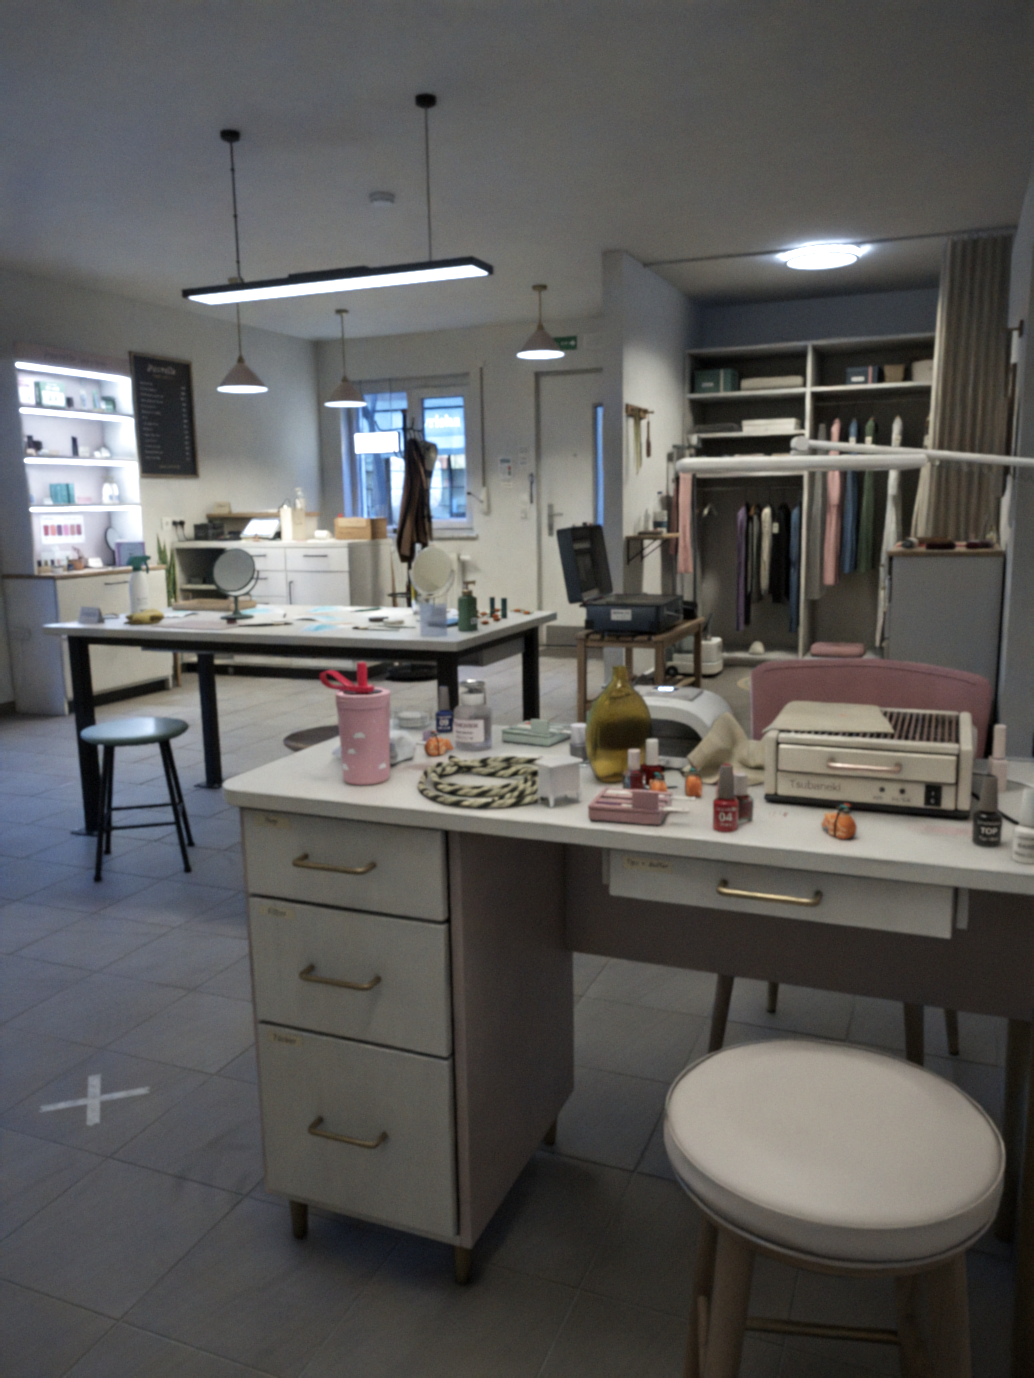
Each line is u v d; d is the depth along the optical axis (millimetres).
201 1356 1466
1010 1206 1647
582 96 3577
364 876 1473
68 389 6398
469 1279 1595
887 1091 1127
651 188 4652
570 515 8293
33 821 3997
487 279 6497
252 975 1605
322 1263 1642
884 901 1205
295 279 3769
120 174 4324
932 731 1380
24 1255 1671
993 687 4832
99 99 3527
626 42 3160
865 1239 938
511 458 8341
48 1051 2299
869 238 5632
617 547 6097
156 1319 1535
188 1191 1820
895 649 4966
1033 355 4094
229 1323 1525
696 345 7482
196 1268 1636
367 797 1458
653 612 5134
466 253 5807
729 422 7663
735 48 3216
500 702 6195
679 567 6875
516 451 8341
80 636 3716
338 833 1478
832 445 1469
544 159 4231
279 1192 1659
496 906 1557
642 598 5705
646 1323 1510
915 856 1181
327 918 1510
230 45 3132
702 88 3526
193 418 7454
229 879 3338
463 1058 1484
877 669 2168
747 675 6975
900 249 5898
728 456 7254
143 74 3330
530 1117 1738
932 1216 949
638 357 6173
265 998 1579
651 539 6095
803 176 4518
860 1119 1083
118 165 4210
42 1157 1923
